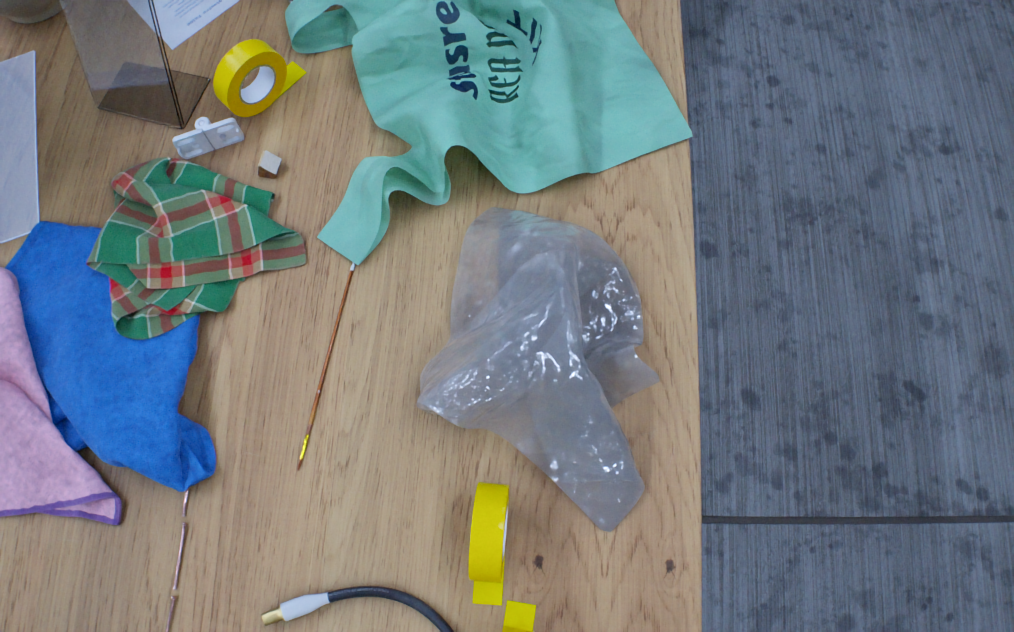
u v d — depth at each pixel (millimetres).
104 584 512
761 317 1554
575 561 527
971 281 1592
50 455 527
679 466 552
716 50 1802
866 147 1711
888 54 1816
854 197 1662
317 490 542
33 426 526
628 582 522
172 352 558
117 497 526
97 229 603
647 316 594
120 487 538
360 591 508
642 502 543
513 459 553
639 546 531
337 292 597
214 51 684
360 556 526
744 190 1661
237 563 521
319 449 553
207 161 640
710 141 1705
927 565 1373
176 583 513
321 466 548
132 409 522
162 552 522
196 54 682
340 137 649
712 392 1496
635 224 622
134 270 577
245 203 619
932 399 1494
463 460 552
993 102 1774
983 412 1484
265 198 616
